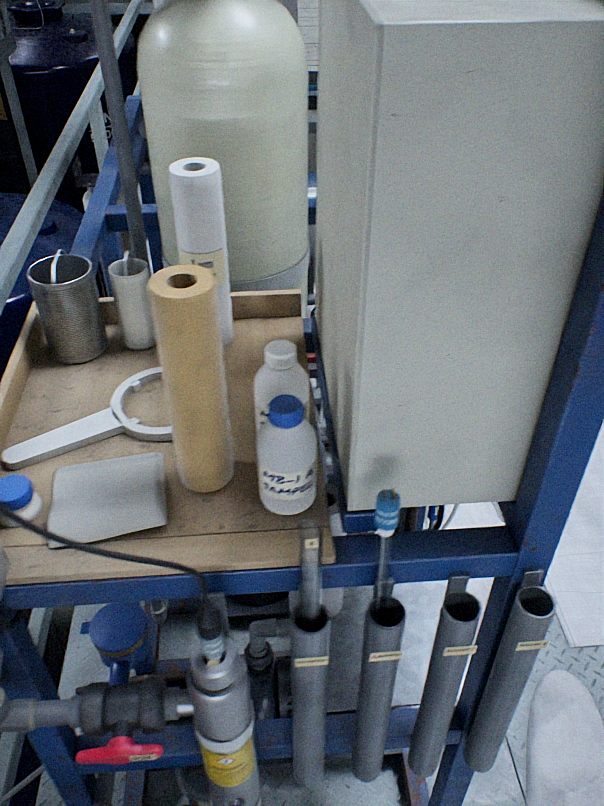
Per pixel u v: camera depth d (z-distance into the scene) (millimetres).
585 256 553
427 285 559
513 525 739
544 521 694
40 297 890
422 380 622
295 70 1004
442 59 450
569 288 571
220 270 908
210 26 938
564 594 1852
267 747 968
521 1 484
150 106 1023
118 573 697
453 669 777
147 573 700
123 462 801
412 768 963
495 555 725
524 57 453
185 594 724
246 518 746
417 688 1027
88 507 732
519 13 455
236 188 1052
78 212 5322
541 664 1704
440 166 496
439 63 452
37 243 4724
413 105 467
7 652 767
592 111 480
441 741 897
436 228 527
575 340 572
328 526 739
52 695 880
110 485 773
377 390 625
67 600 715
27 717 743
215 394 696
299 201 1138
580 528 2022
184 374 666
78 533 715
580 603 1831
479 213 522
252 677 1405
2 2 6087
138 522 719
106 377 933
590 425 613
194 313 626
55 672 3940
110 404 890
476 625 733
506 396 642
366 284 554
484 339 598
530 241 541
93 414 857
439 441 672
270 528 736
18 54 6615
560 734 1530
